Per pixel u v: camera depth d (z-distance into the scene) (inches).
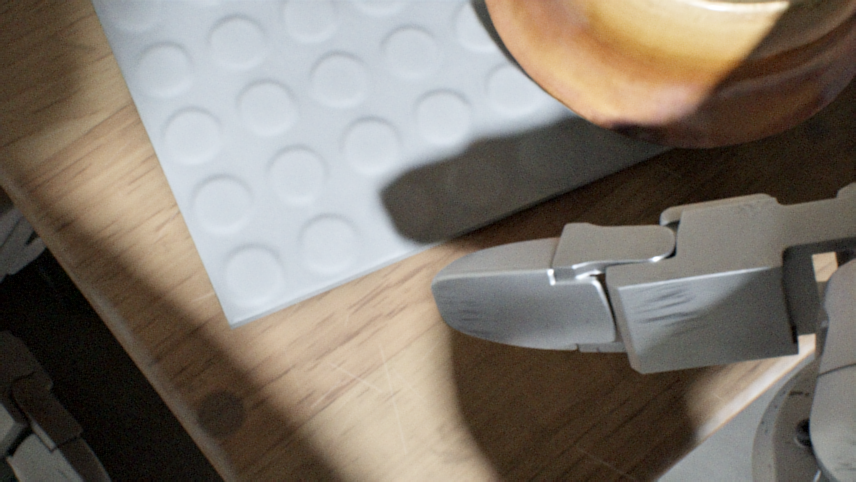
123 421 49.65
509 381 15.81
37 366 19.96
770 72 14.85
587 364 15.92
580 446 15.61
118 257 16.06
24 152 16.42
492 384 15.79
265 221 16.07
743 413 50.83
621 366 15.93
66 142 16.49
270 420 15.54
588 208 16.54
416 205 16.23
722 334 11.75
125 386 50.06
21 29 16.94
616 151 16.57
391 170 16.35
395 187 16.29
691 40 14.07
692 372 15.95
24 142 16.46
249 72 16.67
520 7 15.56
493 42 16.96
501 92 16.74
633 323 11.79
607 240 12.01
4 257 20.74
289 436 15.49
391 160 16.39
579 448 15.60
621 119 15.42
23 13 17.01
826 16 14.09
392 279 16.14
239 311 15.71
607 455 15.59
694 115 15.26
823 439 9.18
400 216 16.17
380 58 16.81
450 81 16.76
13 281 51.12
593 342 12.40
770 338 11.72
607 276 11.69
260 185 16.21
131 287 15.96
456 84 16.75
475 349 15.91
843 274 10.26
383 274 16.15
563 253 12.05
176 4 16.92
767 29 13.92
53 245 16.19
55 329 50.62
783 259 11.34
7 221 19.88
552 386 15.82
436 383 15.76
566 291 12.04
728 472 50.10
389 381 15.74
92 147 16.49
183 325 15.84
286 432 15.50
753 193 16.70
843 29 15.11
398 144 16.46
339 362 15.79
